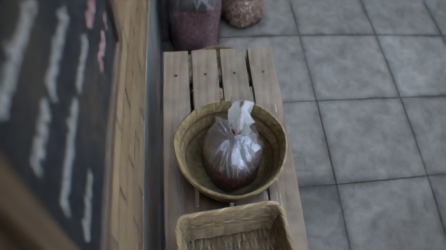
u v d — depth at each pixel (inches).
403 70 77.47
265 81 52.13
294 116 70.84
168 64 53.17
